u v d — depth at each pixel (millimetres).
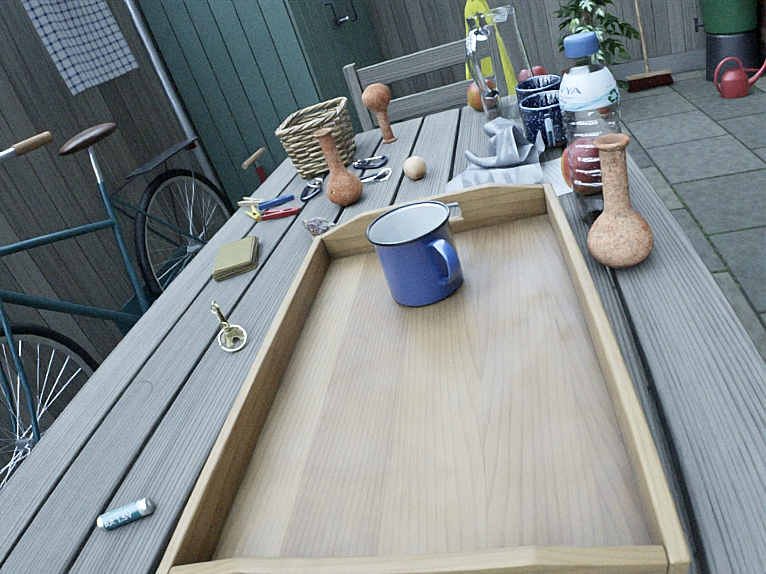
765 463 266
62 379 1692
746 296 1350
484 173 708
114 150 2090
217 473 354
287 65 2348
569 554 215
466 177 728
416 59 1322
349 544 307
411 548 293
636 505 269
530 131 775
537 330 426
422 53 1311
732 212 1715
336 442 388
